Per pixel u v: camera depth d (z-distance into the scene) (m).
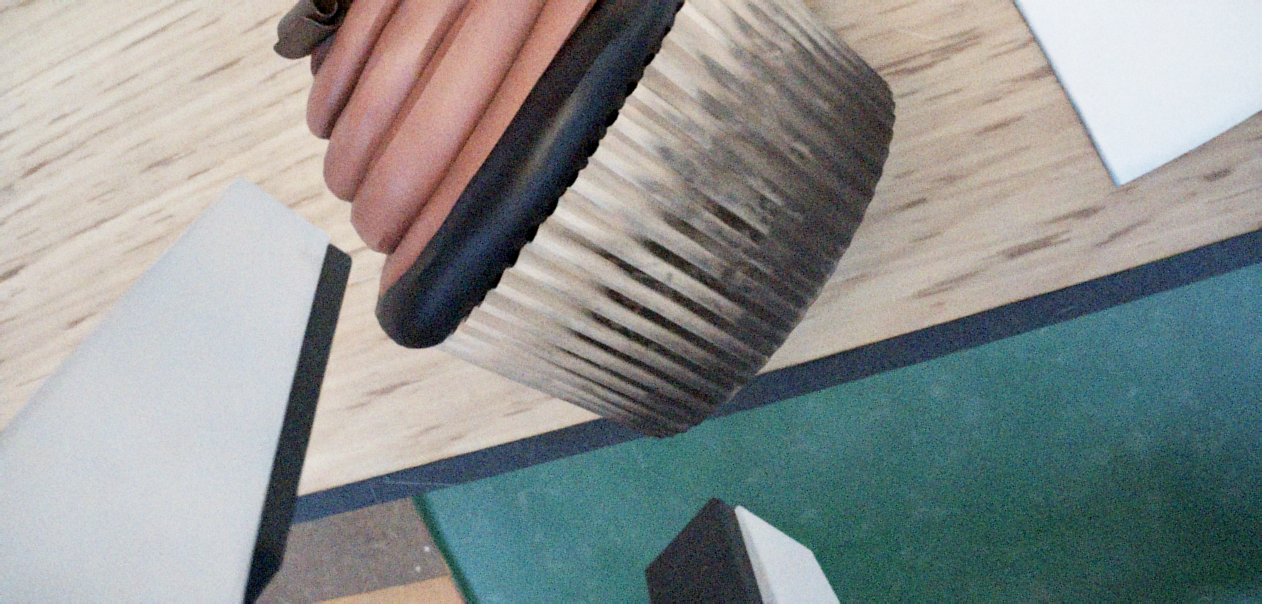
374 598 1.185
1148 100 0.179
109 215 0.221
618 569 0.563
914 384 0.508
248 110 0.209
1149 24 0.175
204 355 0.055
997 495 0.517
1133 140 0.182
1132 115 0.180
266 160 0.211
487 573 0.577
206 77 0.208
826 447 0.524
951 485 0.519
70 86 0.214
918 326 0.200
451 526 0.572
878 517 0.530
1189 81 0.176
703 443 0.534
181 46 0.207
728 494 0.540
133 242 0.222
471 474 0.224
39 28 0.211
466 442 0.222
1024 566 0.526
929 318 0.199
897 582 0.539
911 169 0.192
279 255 0.070
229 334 0.058
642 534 0.554
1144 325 0.481
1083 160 0.186
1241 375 0.479
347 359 0.221
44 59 0.213
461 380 0.218
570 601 0.574
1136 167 0.183
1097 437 0.500
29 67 0.214
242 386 0.055
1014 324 0.196
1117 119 0.181
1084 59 0.179
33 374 0.237
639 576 0.562
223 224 0.068
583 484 0.551
